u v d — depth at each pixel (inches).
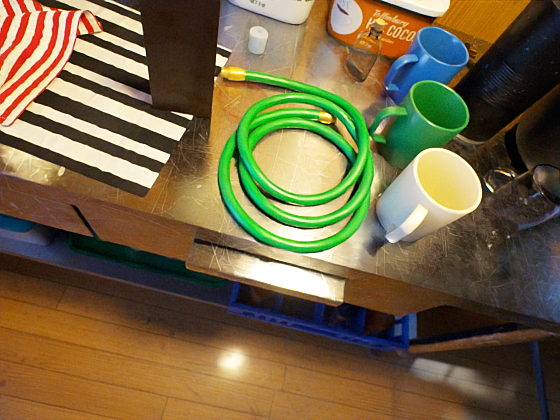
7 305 41.74
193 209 15.05
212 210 15.23
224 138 17.11
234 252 16.63
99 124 15.84
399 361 49.52
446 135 15.96
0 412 37.14
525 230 18.91
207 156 16.42
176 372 42.65
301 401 44.34
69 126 15.45
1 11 17.38
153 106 16.74
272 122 17.58
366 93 20.99
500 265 17.45
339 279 17.23
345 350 48.51
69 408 38.67
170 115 16.95
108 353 41.91
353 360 48.13
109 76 17.19
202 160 16.26
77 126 15.54
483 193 19.44
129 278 37.12
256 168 15.62
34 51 16.41
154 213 14.57
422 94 17.67
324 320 39.86
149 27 12.98
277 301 37.98
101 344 42.17
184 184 15.49
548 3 14.82
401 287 16.54
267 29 21.59
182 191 15.32
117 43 18.27
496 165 20.74
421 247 16.85
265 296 39.10
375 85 21.51
